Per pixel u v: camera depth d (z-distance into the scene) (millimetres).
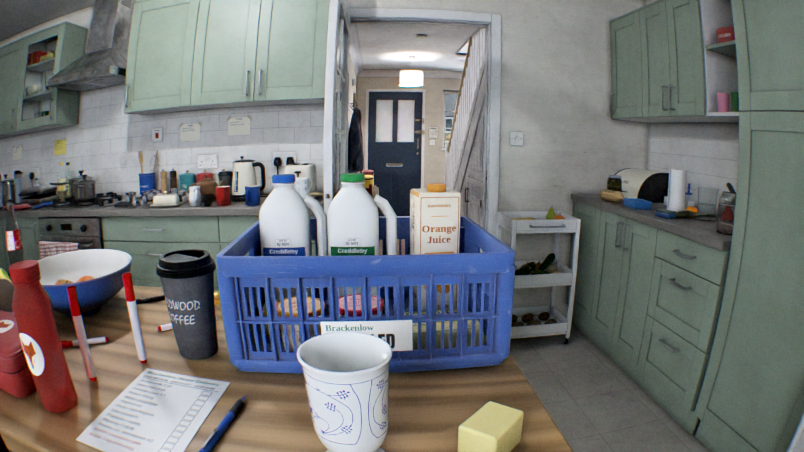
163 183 2434
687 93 2048
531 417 496
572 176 2921
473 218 4564
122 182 2459
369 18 2570
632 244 2211
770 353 1190
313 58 2269
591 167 2932
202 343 580
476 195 4472
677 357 1754
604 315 2493
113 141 2402
